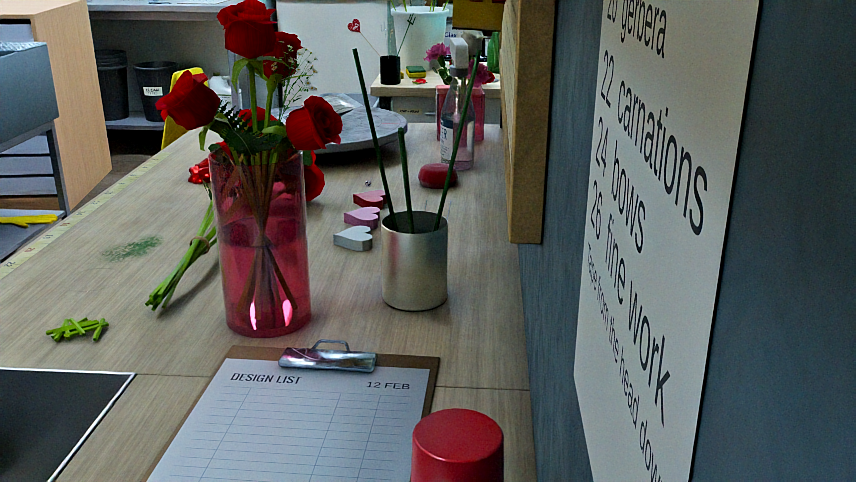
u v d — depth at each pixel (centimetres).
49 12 378.7
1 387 84.0
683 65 21.0
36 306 96.7
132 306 96.7
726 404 16.8
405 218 99.2
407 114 312.0
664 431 21.9
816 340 12.4
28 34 363.7
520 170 65.1
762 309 14.8
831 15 12.2
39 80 318.5
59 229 120.4
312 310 95.8
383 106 310.7
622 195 29.5
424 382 80.3
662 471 22.0
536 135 64.0
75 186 406.3
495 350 87.1
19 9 378.2
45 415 84.9
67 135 397.3
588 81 41.0
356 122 162.5
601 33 36.2
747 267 15.7
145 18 456.5
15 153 383.6
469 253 112.2
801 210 13.1
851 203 11.4
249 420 74.1
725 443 16.8
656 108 24.1
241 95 512.8
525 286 91.9
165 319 93.6
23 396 84.2
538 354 69.2
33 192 391.4
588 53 41.3
